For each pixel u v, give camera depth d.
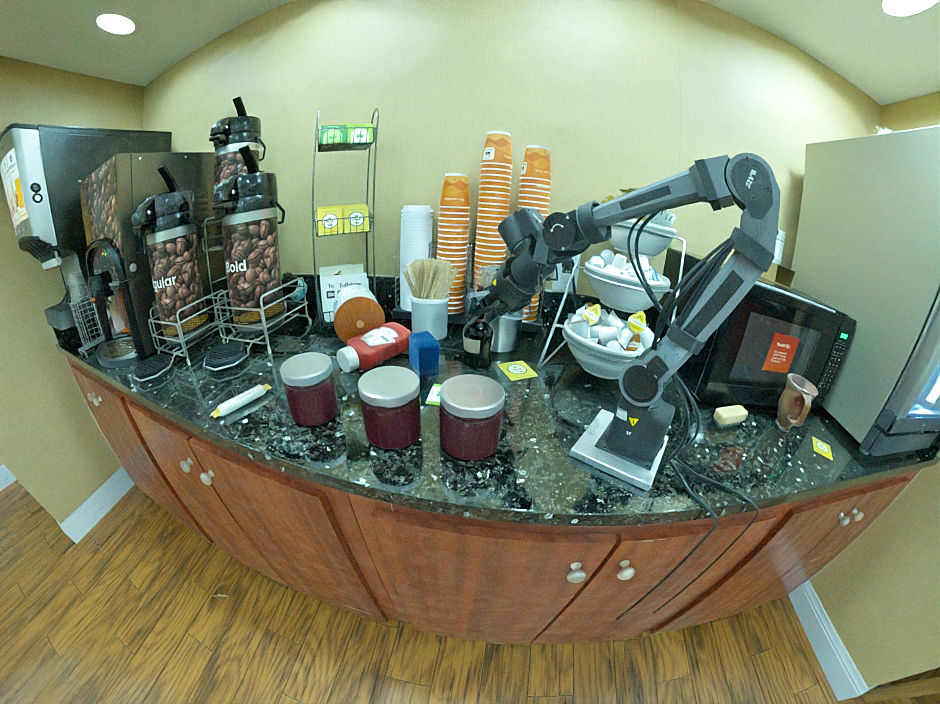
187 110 0.688
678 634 0.678
